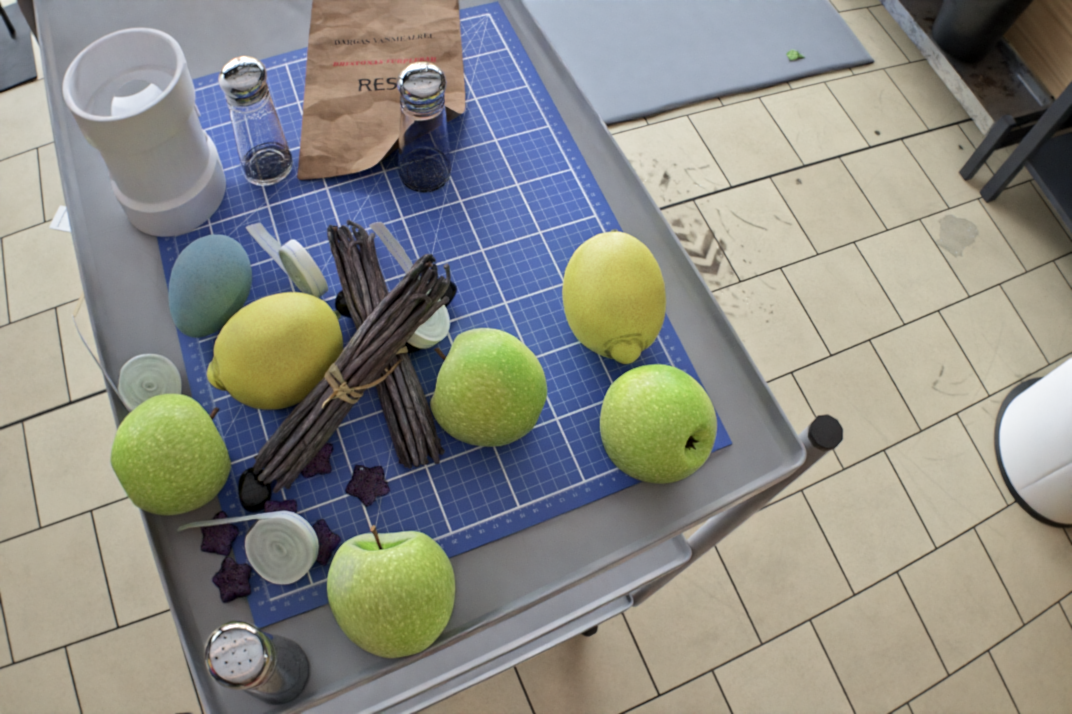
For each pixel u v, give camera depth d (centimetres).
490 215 67.1
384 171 67.8
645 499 58.5
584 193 69.1
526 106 72.5
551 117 72.3
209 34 73.1
